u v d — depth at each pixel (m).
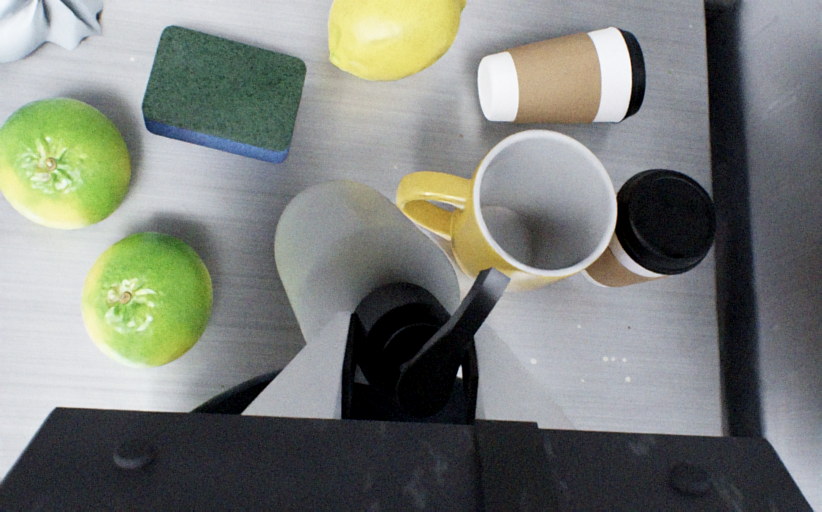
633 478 0.146
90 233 0.569
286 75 0.586
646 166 0.664
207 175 0.593
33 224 0.563
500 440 0.151
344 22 0.578
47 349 0.548
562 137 0.533
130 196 0.579
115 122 0.588
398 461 0.147
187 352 0.565
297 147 0.610
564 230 0.591
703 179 0.671
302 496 0.137
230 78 0.578
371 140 0.623
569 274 0.516
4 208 0.561
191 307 0.514
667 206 0.540
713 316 0.648
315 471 0.143
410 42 0.579
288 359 0.577
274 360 0.575
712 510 0.139
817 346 0.561
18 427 0.535
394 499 0.137
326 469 0.144
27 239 0.560
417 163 0.626
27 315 0.550
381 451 0.149
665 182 0.544
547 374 0.612
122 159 0.534
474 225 0.516
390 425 0.156
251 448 0.148
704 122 0.683
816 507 0.549
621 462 0.150
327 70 0.628
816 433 0.555
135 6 0.609
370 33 0.573
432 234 0.617
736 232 0.664
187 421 0.154
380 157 0.621
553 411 0.202
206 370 0.565
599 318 0.629
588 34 0.620
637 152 0.665
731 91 0.688
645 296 0.640
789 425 0.582
